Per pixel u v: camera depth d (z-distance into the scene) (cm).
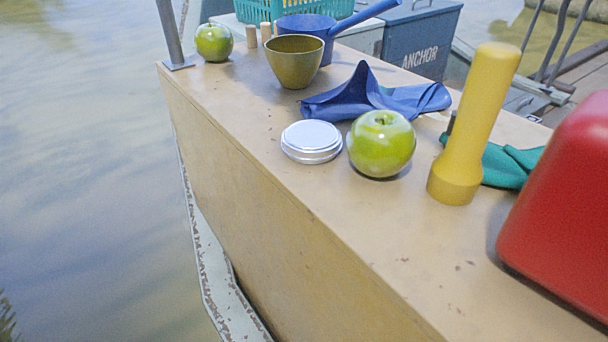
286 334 66.5
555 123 149.9
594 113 20.0
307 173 39.9
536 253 24.8
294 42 59.6
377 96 51.1
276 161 41.8
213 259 85.4
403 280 28.6
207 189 74.1
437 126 48.2
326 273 38.2
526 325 25.4
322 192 37.3
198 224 91.5
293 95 56.0
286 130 43.0
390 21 118.0
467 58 175.4
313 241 37.7
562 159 20.9
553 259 24.0
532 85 165.4
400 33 124.8
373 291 30.9
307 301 47.7
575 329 25.1
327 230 33.8
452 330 25.2
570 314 26.0
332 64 66.7
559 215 22.3
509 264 27.3
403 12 126.2
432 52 143.4
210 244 88.3
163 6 59.2
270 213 45.9
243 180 50.1
